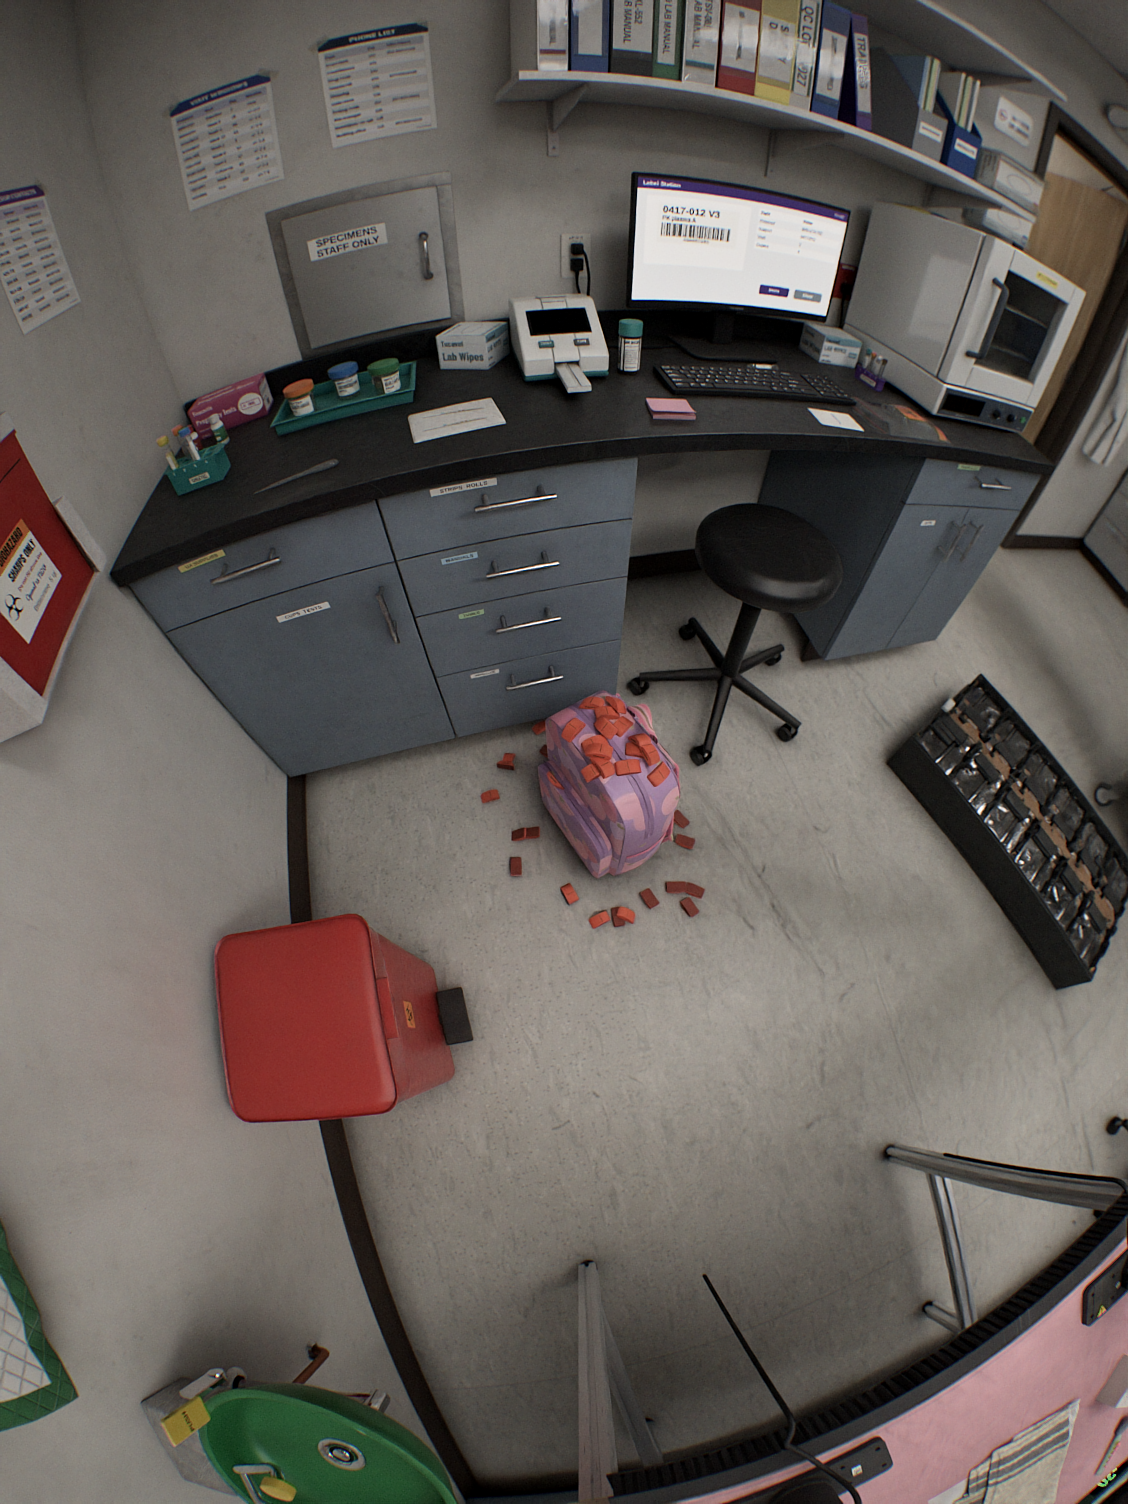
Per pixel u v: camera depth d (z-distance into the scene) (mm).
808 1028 1132
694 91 398
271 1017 696
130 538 686
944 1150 928
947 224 573
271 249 657
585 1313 614
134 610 729
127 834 637
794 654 1714
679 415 795
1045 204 836
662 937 1259
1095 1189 352
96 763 590
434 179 636
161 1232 363
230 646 909
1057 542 2209
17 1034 310
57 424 461
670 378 869
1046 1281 238
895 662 1713
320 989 726
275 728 1163
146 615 769
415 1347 697
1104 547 2043
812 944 1239
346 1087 655
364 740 1311
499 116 533
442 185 654
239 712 1074
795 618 1801
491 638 1128
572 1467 488
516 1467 482
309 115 414
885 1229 838
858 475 1152
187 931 733
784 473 1467
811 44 277
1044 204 840
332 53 296
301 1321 485
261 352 860
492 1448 521
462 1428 557
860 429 840
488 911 1288
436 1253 850
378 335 932
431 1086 893
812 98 392
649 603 1818
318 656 1017
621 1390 543
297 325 837
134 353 634
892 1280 753
